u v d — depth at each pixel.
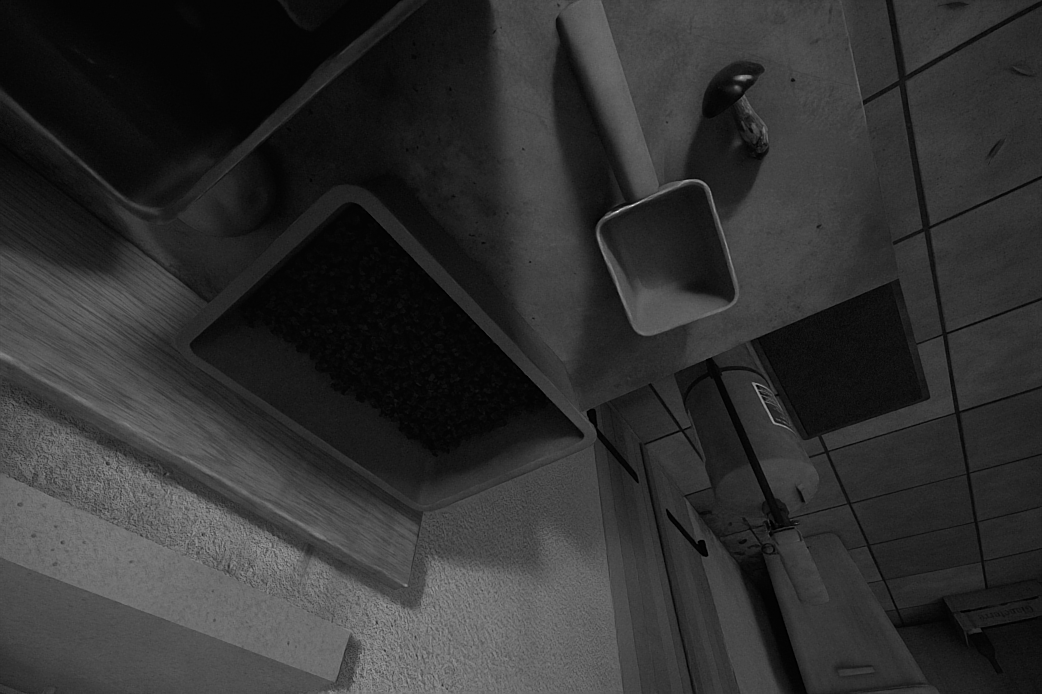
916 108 1.010
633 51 0.268
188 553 0.380
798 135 0.292
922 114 1.016
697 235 0.322
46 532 0.284
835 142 0.294
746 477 0.893
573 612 0.835
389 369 0.414
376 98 0.291
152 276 0.367
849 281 0.356
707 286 0.329
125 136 0.173
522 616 0.708
